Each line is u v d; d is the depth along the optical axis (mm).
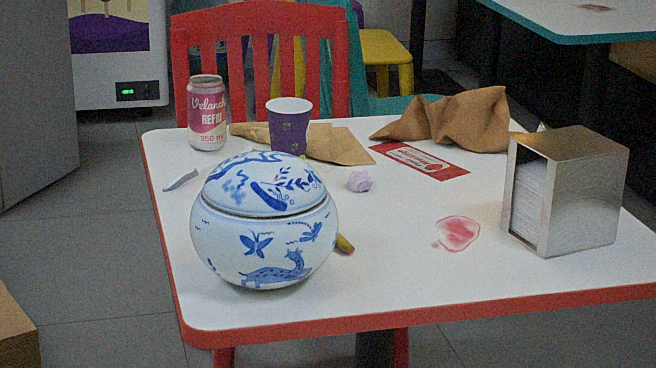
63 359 2408
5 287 2509
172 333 2529
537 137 1375
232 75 2277
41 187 3301
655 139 3237
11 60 3049
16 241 2981
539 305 1268
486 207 1505
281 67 2308
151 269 2841
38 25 3140
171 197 1509
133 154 3652
